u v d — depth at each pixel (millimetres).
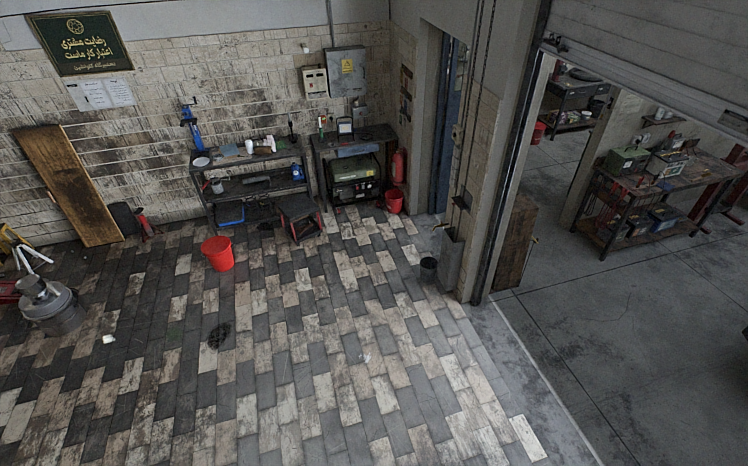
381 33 3795
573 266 3840
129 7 3098
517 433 2639
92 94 3384
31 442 2620
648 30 1437
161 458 2538
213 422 2712
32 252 3791
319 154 4014
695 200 4665
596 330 3266
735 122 1218
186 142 3901
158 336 3256
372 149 4165
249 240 4176
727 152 4269
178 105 3657
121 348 3171
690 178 3510
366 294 3587
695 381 2913
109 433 2661
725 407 2762
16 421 2728
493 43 2195
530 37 2021
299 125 4148
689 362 3033
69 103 3379
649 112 3492
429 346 3161
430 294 3581
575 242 4109
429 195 4349
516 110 2287
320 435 2639
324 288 3647
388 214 4505
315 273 3796
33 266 3902
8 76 3132
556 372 2978
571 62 1802
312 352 3128
